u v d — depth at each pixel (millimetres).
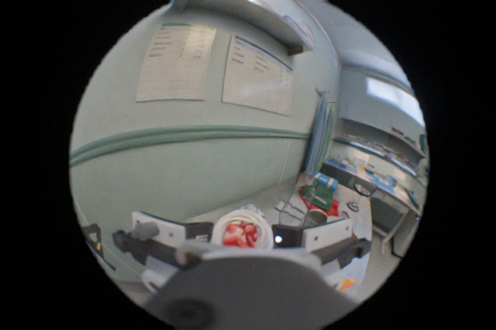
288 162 766
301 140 785
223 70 289
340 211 370
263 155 567
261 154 555
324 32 472
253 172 566
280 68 415
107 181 157
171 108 248
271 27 234
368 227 248
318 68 636
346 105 1320
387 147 784
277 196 474
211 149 381
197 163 365
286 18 183
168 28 94
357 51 474
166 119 251
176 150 303
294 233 82
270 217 353
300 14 261
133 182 231
